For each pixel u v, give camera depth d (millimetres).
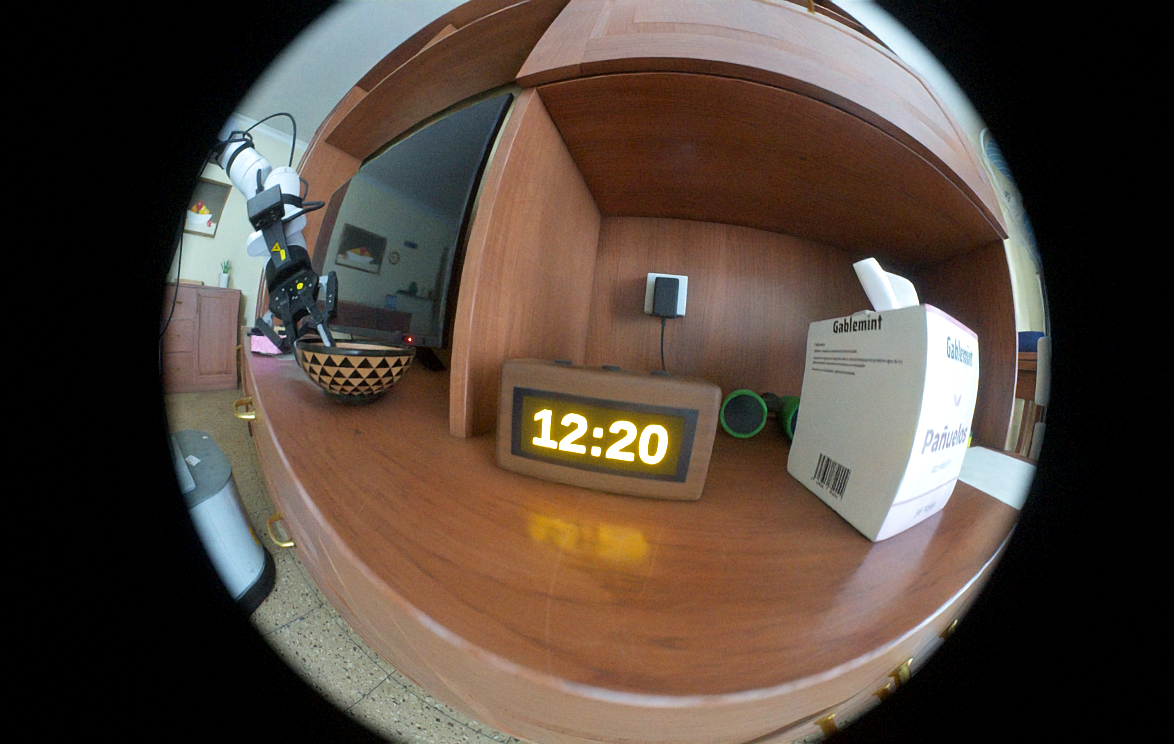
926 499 55
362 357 163
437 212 374
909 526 57
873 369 96
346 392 166
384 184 430
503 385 145
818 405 145
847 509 92
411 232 389
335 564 58
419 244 382
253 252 89
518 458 145
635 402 135
